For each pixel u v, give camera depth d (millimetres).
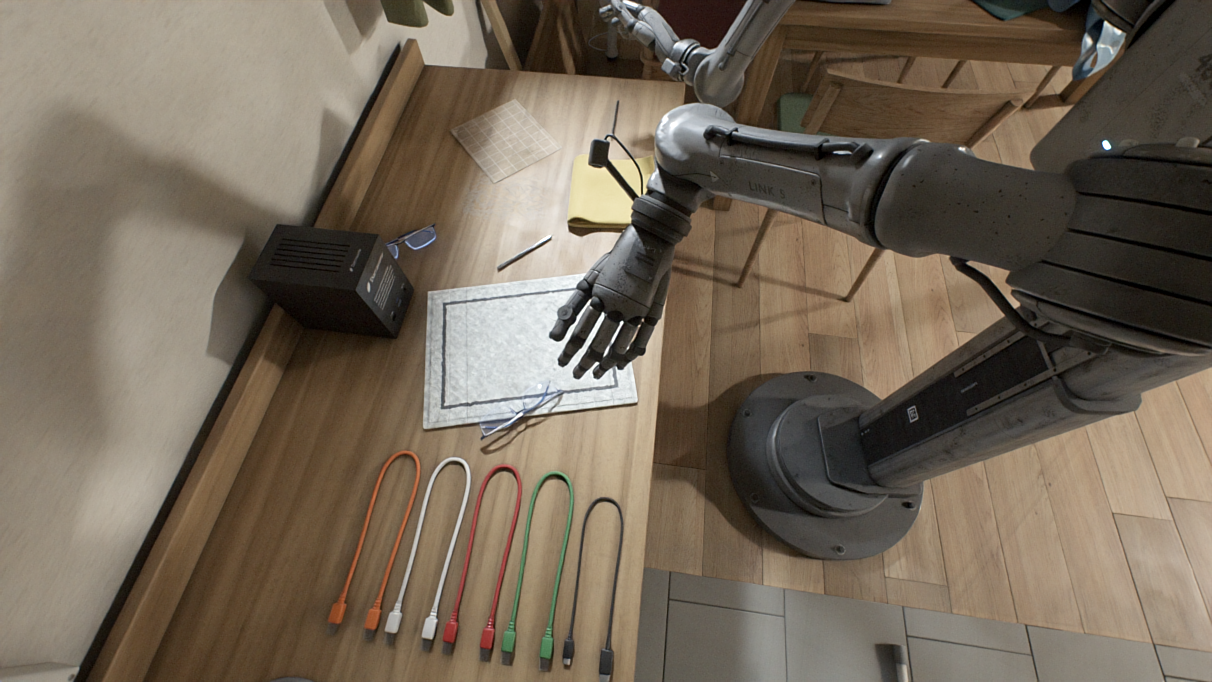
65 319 520
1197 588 1296
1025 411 812
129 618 589
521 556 666
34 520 512
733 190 434
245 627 635
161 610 624
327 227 861
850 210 323
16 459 491
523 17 1996
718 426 1520
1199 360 602
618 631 624
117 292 568
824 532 1332
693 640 1267
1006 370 851
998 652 1242
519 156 1001
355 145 943
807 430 1364
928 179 283
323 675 610
